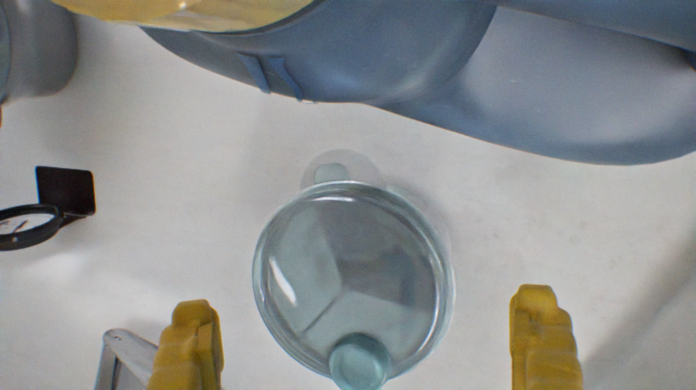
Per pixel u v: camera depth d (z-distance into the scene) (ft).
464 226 1.124
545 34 0.536
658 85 0.538
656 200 0.996
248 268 1.321
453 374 1.204
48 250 1.527
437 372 1.216
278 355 1.348
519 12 0.530
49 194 1.475
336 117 1.163
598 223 1.037
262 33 0.369
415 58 0.418
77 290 1.524
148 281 1.433
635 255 1.028
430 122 0.605
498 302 1.135
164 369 0.637
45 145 1.447
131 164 1.368
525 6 0.352
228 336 1.386
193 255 1.366
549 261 1.083
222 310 1.374
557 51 0.540
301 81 0.441
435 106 0.581
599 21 0.342
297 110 1.189
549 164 1.043
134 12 0.275
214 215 1.319
